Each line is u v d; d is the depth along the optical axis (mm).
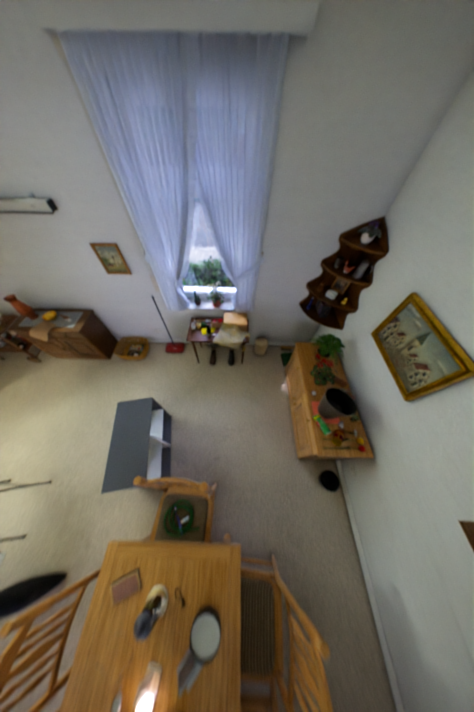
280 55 974
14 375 2825
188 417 2498
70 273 2132
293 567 1737
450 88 1065
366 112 1142
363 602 1624
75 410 2537
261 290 2265
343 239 1694
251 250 1840
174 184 1367
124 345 3116
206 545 1289
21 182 1462
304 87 1073
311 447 1809
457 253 1060
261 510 1965
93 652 1045
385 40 952
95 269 2082
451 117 1108
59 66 1036
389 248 1536
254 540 1836
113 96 1066
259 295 2329
